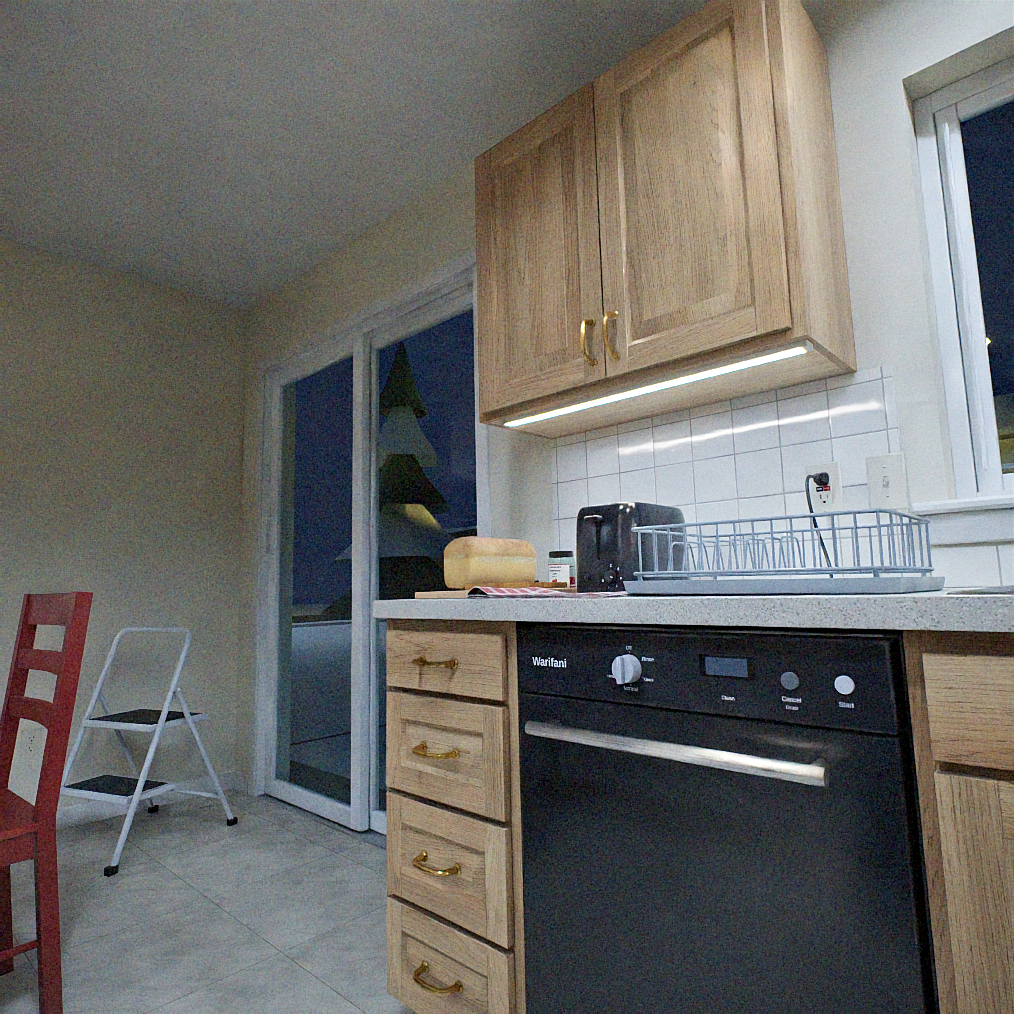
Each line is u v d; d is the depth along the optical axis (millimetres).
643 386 1422
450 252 2358
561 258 1558
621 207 1449
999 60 1333
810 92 1348
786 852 830
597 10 1721
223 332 3385
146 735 2929
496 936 1139
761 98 1241
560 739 1018
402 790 1373
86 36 1763
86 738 2762
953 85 1389
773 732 853
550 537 1938
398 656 1384
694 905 908
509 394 1641
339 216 2636
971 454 1319
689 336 1308
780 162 1227
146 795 2369
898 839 748
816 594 942
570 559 1871
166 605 3046
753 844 859
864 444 1366
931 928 766
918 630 760
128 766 2865
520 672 1153
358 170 2351
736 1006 859
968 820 698
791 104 1242
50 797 1432
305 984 1568
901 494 1308
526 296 1628
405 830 1335
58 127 2101
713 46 1323
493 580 1484
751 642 877
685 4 1709
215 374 3331
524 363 1617
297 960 1671
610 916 997
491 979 1139
